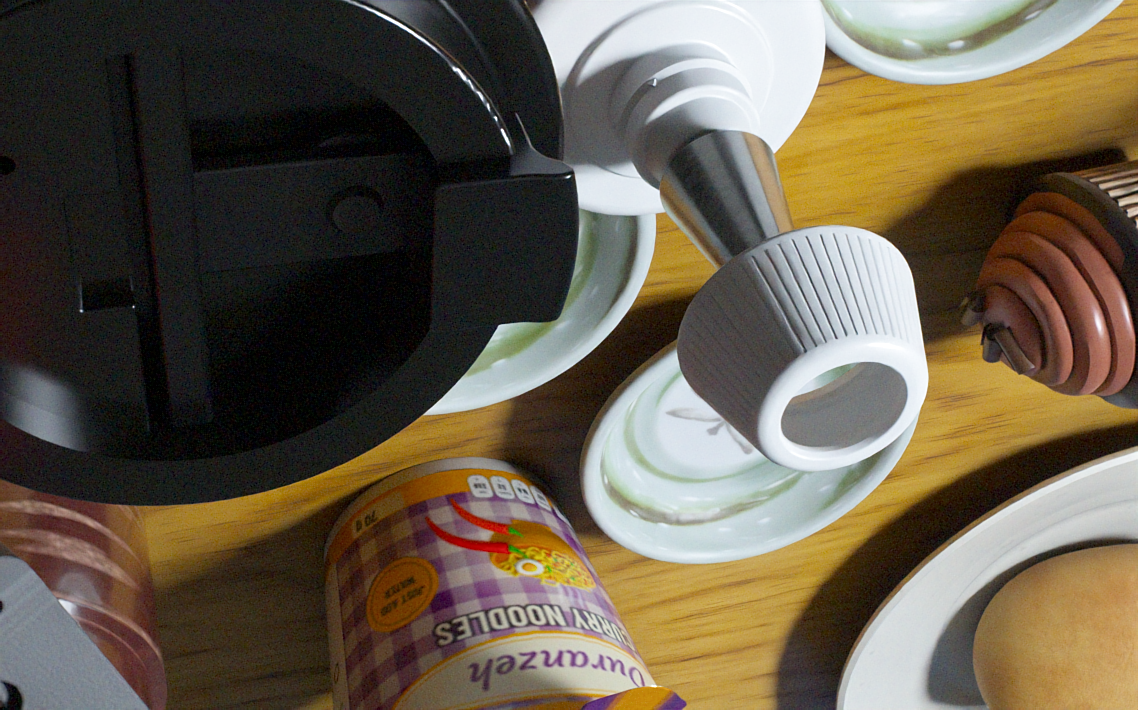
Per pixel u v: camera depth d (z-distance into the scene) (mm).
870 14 402
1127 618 567
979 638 589
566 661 428
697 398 483
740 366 232
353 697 444
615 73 280
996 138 458
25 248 191
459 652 429
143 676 388
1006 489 563
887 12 404
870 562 571
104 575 387
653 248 422
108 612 379
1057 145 465
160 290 200
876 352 228
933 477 549
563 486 507
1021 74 445
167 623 503
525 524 470
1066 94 453
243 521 483
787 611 577
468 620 437
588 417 490
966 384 522
